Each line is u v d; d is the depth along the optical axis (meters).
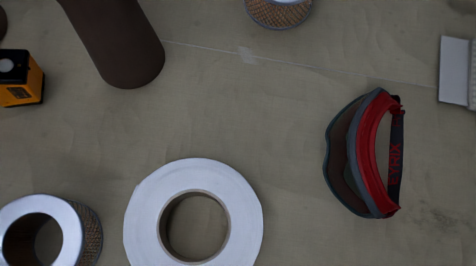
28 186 0.483
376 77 0.550
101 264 0.464
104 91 0.521
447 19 0.582
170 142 0.508
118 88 0.524
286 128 0.522
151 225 0.428
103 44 0.427
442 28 0.577
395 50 0.563
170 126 0.514
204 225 0.483
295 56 0.552
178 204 0.487
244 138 0.515
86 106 0.514
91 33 0.408
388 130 0.530
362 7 0.579
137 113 0.516
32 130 0.502
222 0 0.569
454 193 0.512
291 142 0.517
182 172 0.444
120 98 0.520
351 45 0.561
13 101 0.484
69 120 0.508
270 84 0.538
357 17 0.574
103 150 0.500
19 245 0.434
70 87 0.520
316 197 0.500
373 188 0.440
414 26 0.576
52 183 0.485
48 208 0.410
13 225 0.412
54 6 0.551
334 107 0.534
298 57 0.551
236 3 0.569
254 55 0.548
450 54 0.551
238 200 0.440
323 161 0.513
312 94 0.538
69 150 0.497
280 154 0.512
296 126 0.524
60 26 0.543
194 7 0.563
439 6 0.587
